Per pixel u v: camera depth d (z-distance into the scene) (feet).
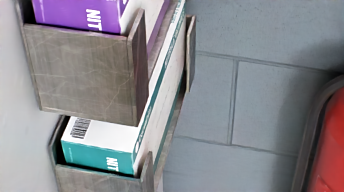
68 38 1.615
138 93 1.743
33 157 1.883
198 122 3.892
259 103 3.653
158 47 2.014
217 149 4.036
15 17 1.602
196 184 4.357
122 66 1.644
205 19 3.302
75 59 1.665
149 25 1.918
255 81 3.537
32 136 1.850
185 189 4.429
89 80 1.711
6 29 1.561
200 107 3.792
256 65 3.450
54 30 1.607
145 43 1.731
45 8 1.605
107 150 1.975
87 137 1.999
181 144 4.082
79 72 1.697
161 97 2.303
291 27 3.208
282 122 3.722
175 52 2.442
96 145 1.976
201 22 3.323
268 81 3.514
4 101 1.617
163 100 2.353
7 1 1.539
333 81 2.876
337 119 2.902
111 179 2.024
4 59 1.578
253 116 3.743
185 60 2.749
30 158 1.860
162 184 4.358
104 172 2.064
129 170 2.025
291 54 3.336
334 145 2.927
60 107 1.823
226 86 3.617
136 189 2.032
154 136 2.286
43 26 1.616
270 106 3.650
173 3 2.169
